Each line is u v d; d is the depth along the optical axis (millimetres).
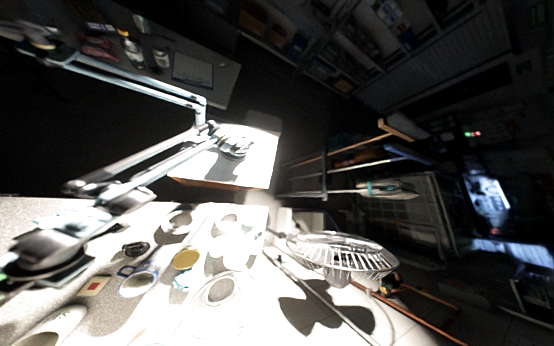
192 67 954
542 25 1952
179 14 1842
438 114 4176
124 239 486
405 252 1700
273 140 952
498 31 2179
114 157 1169
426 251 1798
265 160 879
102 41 715
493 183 3405
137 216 517
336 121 2961
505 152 3398
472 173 3731
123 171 1172
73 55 295
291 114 2351
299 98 2572
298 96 2574
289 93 2475
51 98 1089
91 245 448
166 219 520
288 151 2098
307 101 2664
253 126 1505
